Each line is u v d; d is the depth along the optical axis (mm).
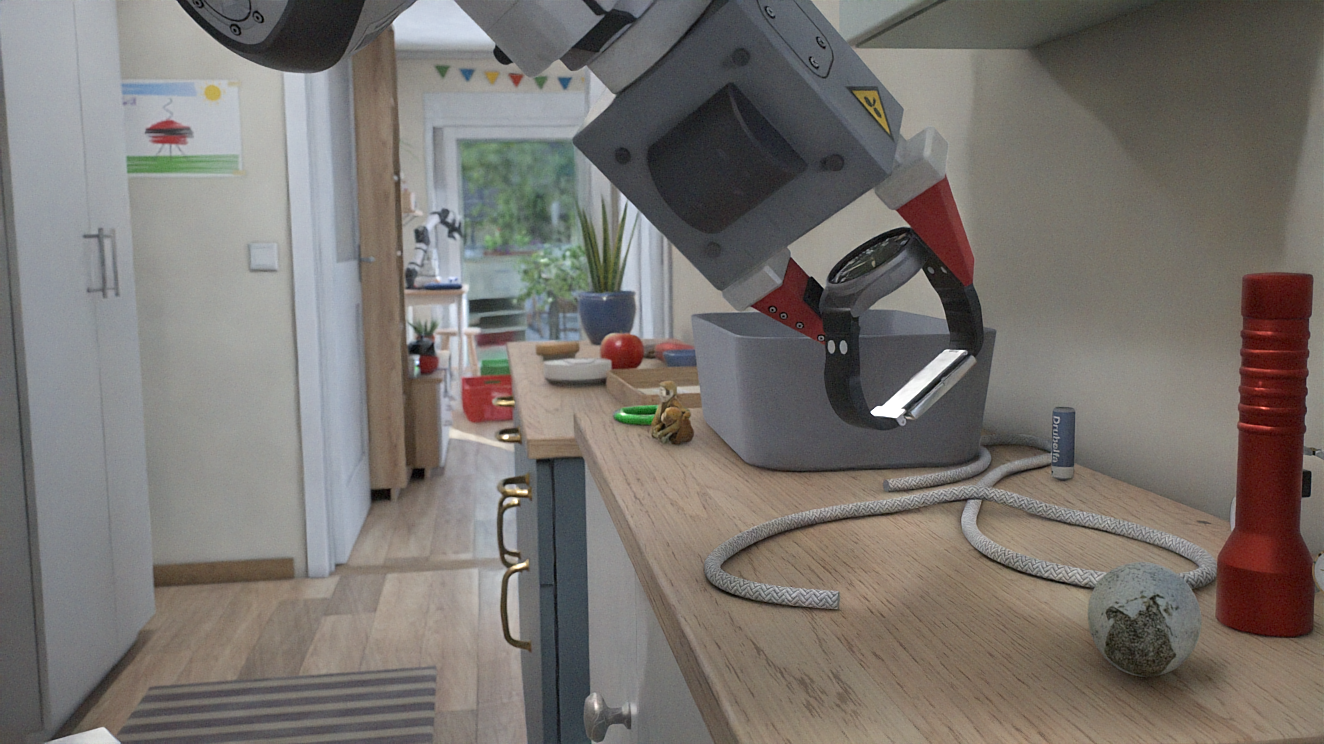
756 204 424
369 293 4887
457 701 2826
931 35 895
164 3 3643
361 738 2616
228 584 3829
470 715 2744
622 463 910
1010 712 428
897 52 1276
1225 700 437
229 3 428
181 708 2804
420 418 5398
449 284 8106
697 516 734
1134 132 819
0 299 2424
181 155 3694
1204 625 519
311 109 3785
